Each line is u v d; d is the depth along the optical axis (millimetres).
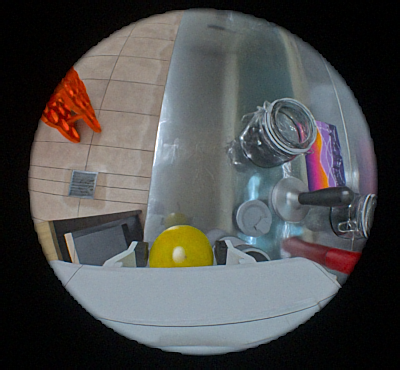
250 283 84
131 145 1140
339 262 282
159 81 1264
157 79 1264
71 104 704
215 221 289
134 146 1143
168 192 280
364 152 340
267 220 292
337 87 417
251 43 384
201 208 287
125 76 1214
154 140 1179
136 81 1225
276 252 302
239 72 355
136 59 1258
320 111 391
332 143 380
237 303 70
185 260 122
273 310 67
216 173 303
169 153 292
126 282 79
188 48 340
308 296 71
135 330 54
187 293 76
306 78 404
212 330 58
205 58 343
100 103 1140
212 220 288
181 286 80
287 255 306
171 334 55
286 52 408
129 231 913
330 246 331
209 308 67
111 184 1071
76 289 67
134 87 1214
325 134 379
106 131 1118
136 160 1130
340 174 369
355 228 268
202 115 317
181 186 287
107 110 1145
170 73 319
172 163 290
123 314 60
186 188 288
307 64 420
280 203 305
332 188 219
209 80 335
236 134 325
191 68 331
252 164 322
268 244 302
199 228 281
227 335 55
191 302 70
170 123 301
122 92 1188
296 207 302
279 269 95
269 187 321
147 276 85
